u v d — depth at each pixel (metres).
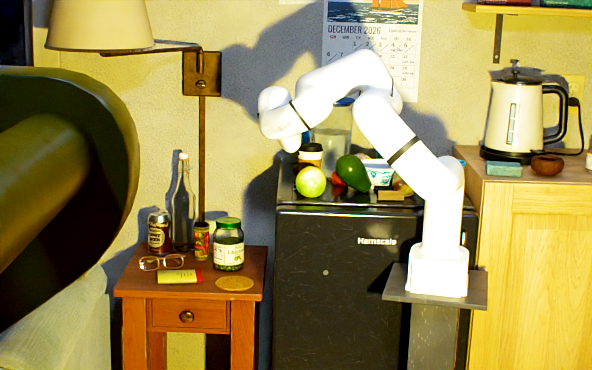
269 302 2.630
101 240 0.683
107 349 2.323
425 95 2.474
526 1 2.279
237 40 2.437
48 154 0.567
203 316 2.222
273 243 2.584
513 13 2.220
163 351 2.553
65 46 2.001
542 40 2.433
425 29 2.428
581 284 2.122
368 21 2.419
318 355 2.087
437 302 1.767
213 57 2.427
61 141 0.603
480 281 1.884
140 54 2.225
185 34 2.434
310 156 2.170
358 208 2.028
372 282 2.040
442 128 2.497
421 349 1.861
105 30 1.995
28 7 2.500
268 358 2.676
